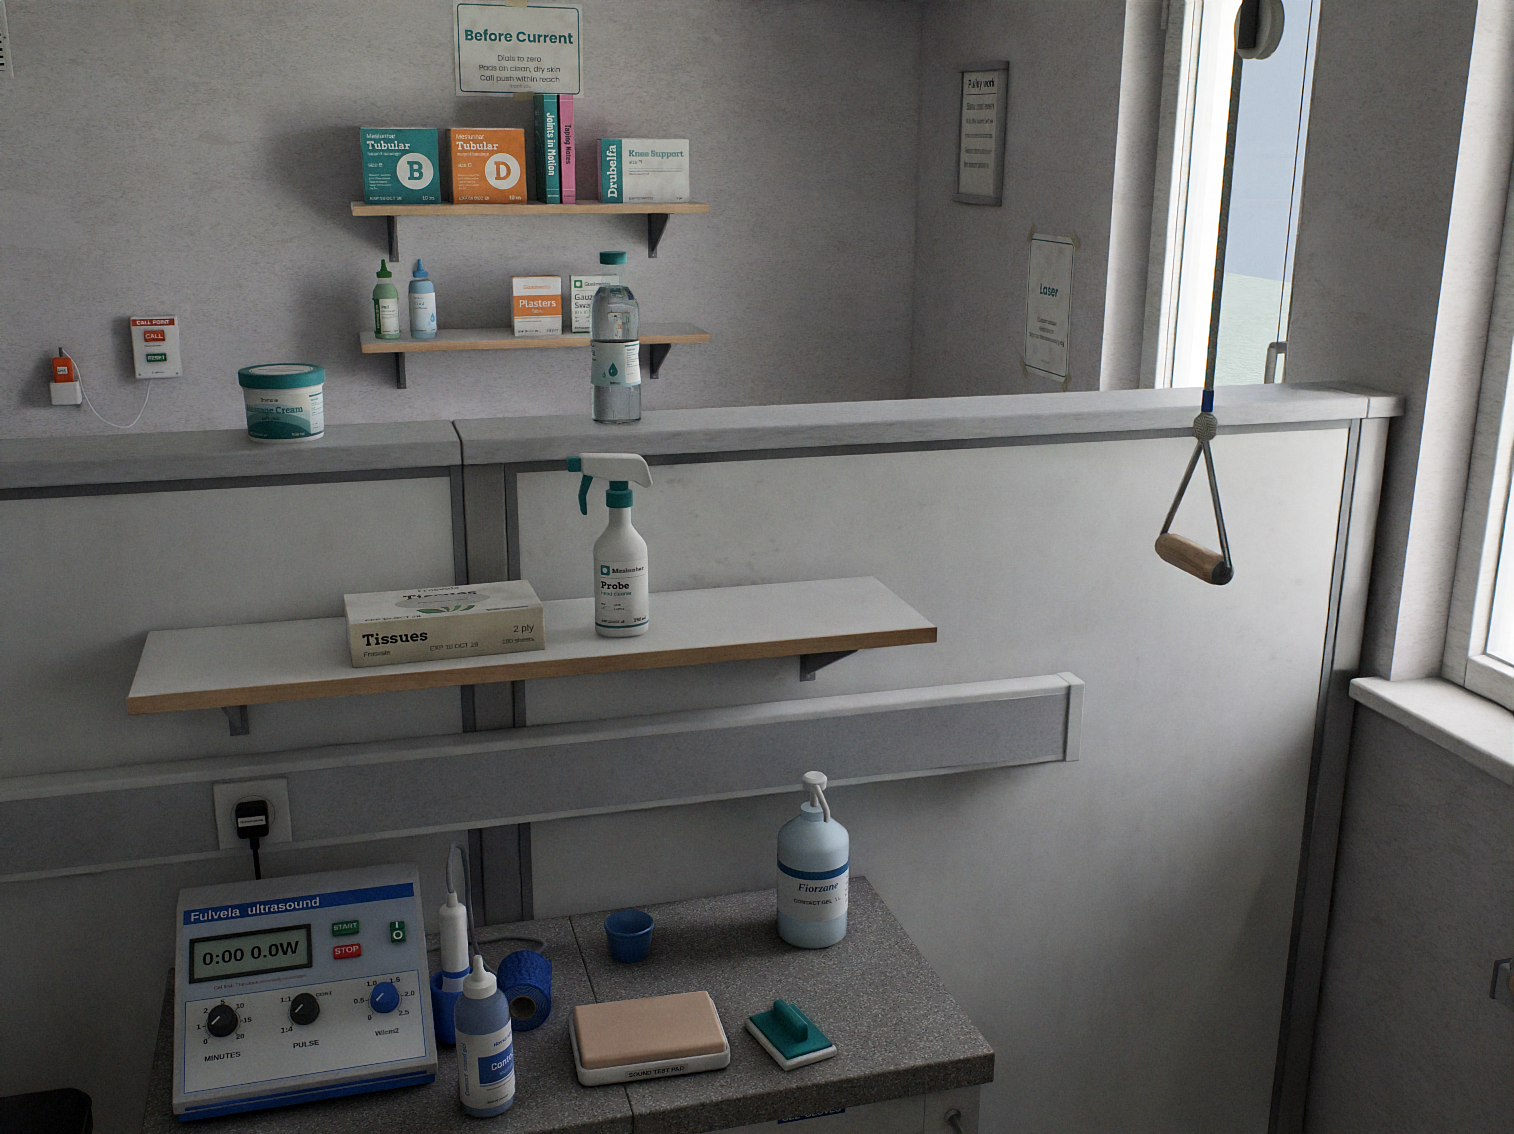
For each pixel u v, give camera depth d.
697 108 3.650
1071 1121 2.358
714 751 1.958
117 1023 1.885
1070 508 2.065
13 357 3.379
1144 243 2.953
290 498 1.772
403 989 1.685
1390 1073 2.293
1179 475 2.099
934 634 1.802
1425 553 2.186
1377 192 2.183
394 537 1.819
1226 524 2.142
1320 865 2.354
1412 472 2.153
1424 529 2.174
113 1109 1.914
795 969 1.885
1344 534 2.200
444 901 1.964
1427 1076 2.212
